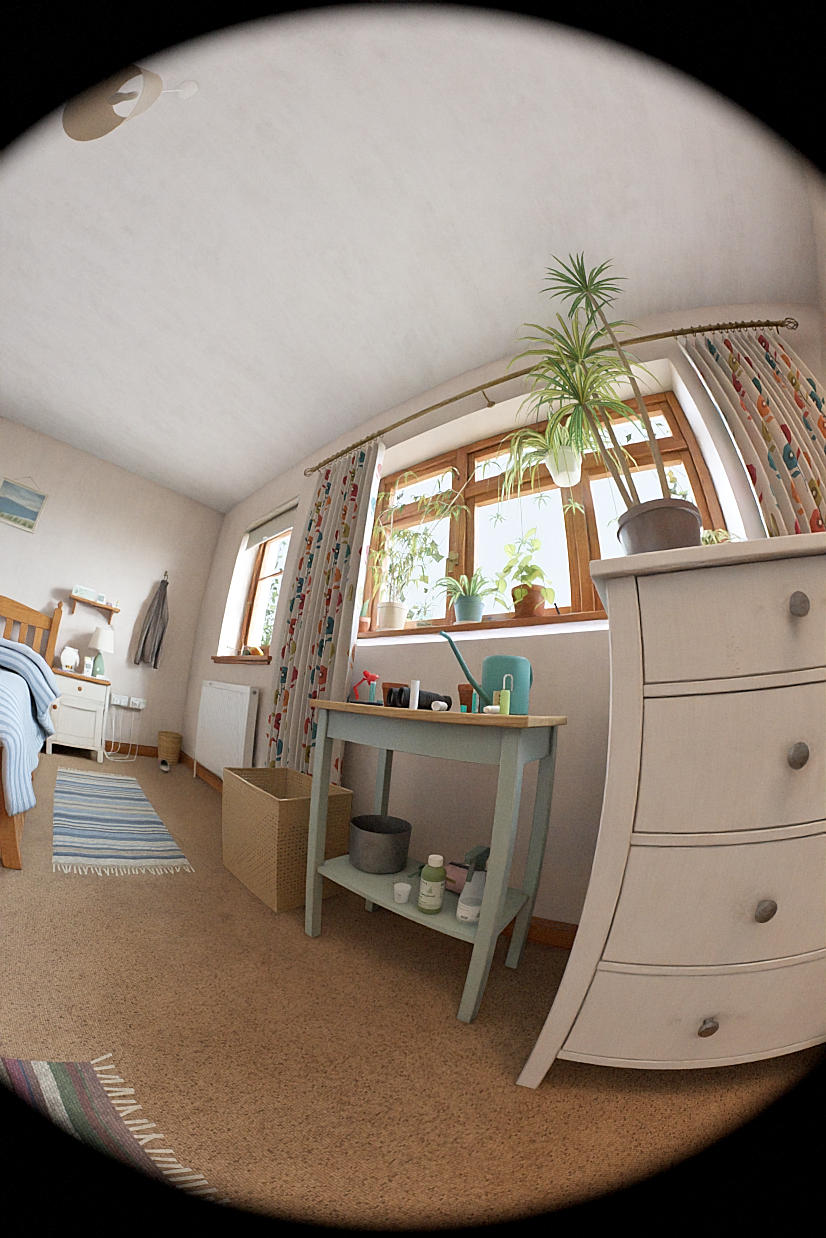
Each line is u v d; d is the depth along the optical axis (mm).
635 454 1118
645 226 538
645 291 838
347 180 595
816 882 126
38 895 404
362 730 831
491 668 794
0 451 1376
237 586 2665
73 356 1136
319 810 848
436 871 645
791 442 519
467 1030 393
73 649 1939
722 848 248
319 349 1471
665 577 391
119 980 309
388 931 825
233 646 2594
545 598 1044
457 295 1126
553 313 1118
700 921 222
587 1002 254
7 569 1555
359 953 693
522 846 889
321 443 2231
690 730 327
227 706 1995
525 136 330
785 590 271
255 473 2581
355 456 1788
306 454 2352
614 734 388
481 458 1647
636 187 383
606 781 377
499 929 540
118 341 1167
